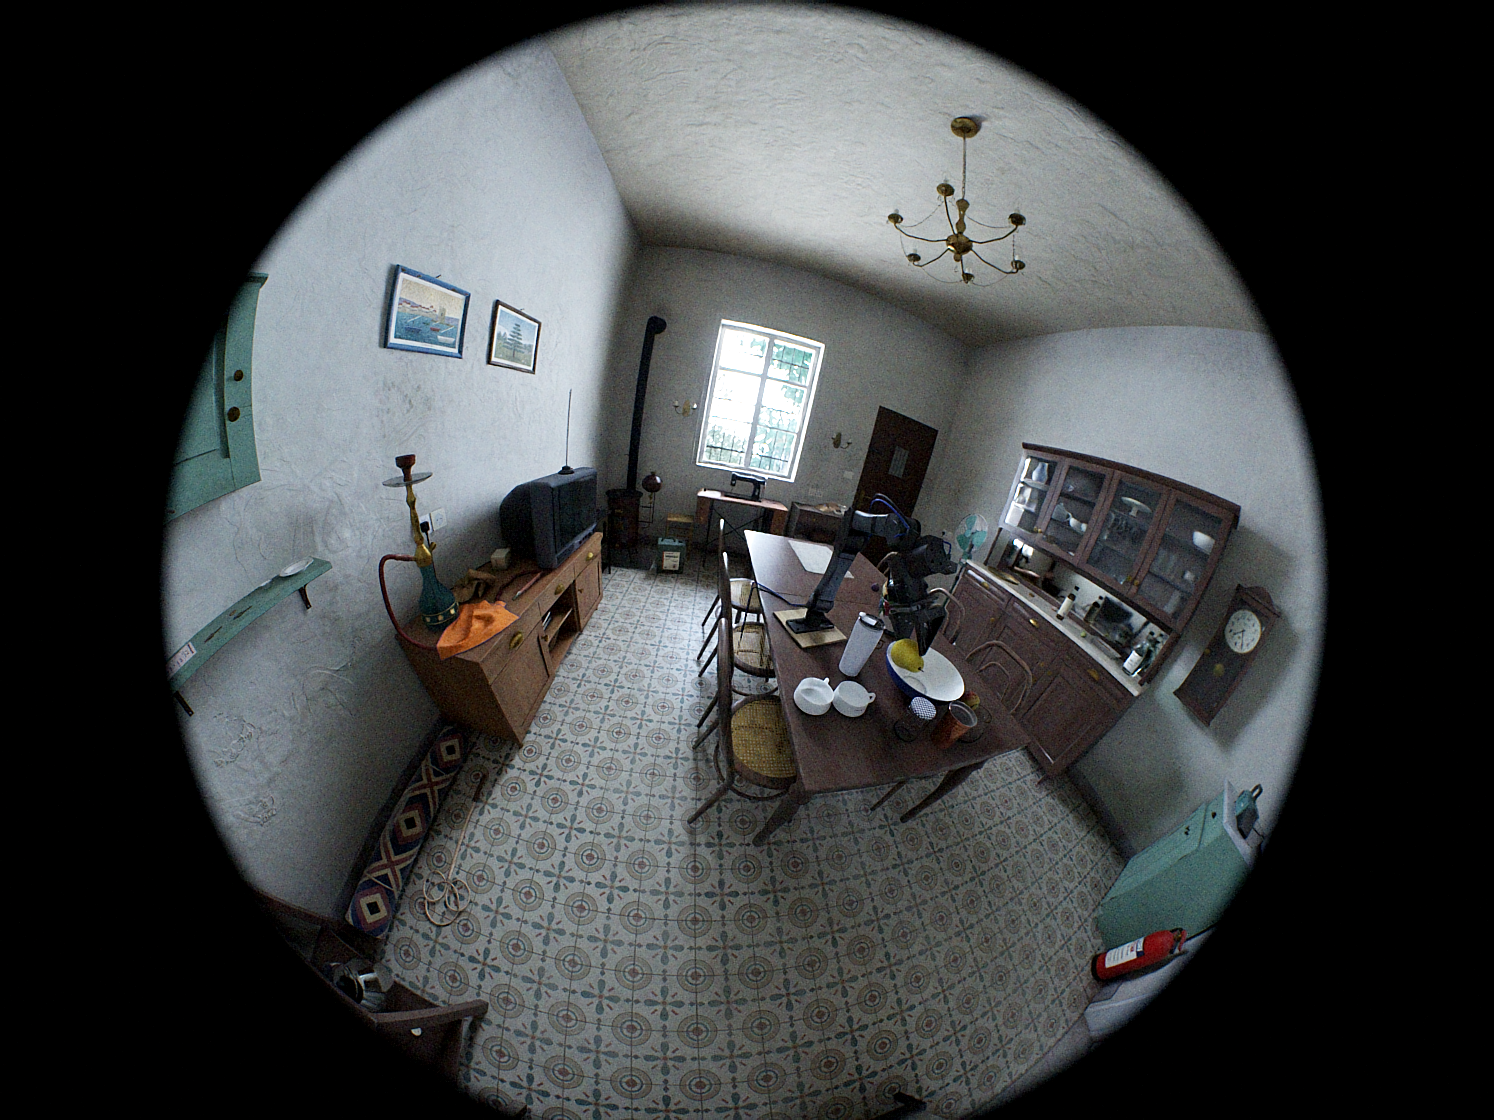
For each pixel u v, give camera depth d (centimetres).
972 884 70.0
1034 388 168.3
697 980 42.9
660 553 270.3
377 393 40.7
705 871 79.4
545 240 76.4
